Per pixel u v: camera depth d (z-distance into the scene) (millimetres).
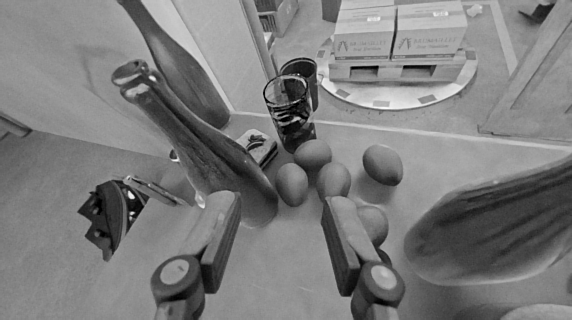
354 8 1400
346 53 1372
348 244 71
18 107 1631
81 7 583
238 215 90
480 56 1510
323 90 1587
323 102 1566
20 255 1366
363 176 396
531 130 1096
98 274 1195
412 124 1320
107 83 897
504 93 1022
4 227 1522
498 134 1162
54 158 1836
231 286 340
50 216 1493
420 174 377
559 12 776
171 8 519
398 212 350
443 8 1212
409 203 355
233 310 322
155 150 1487
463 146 389
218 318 320
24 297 1206
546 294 264
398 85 1412
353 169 407
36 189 1671
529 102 1013
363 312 60
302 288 320
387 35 1219
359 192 381
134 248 408
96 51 732
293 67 1430
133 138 1411
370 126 452
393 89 1402
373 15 1311
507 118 1095
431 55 1256
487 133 1190
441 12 1193
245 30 778
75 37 702
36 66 962
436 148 397
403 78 1408
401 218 345
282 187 361
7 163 1936
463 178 359
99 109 1166
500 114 1093
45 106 1408
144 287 365
